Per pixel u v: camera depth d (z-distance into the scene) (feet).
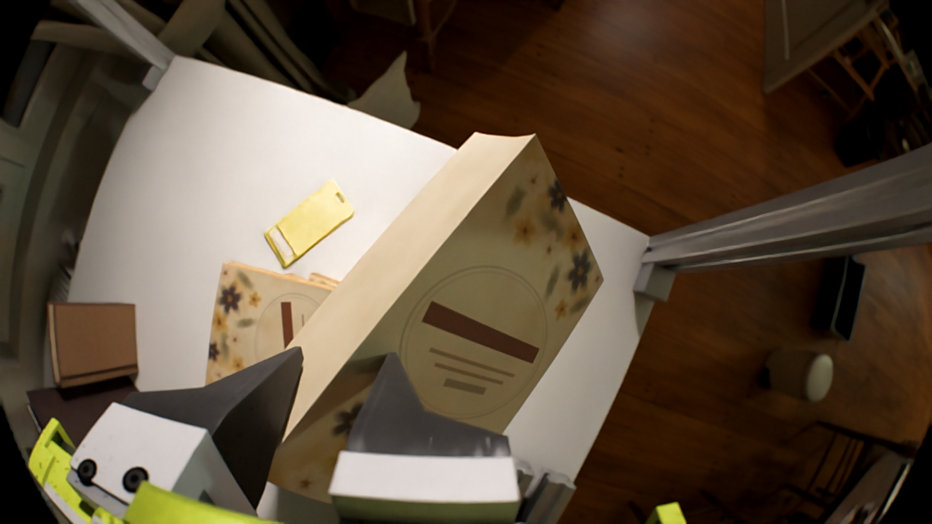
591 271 0.686
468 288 0.496
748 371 4.399
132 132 1.598
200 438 0.224
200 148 1.589
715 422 4.332
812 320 4.425
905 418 4.248
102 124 1.974
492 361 0.560
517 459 1.479
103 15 0.979
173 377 1.483
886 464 1.838
